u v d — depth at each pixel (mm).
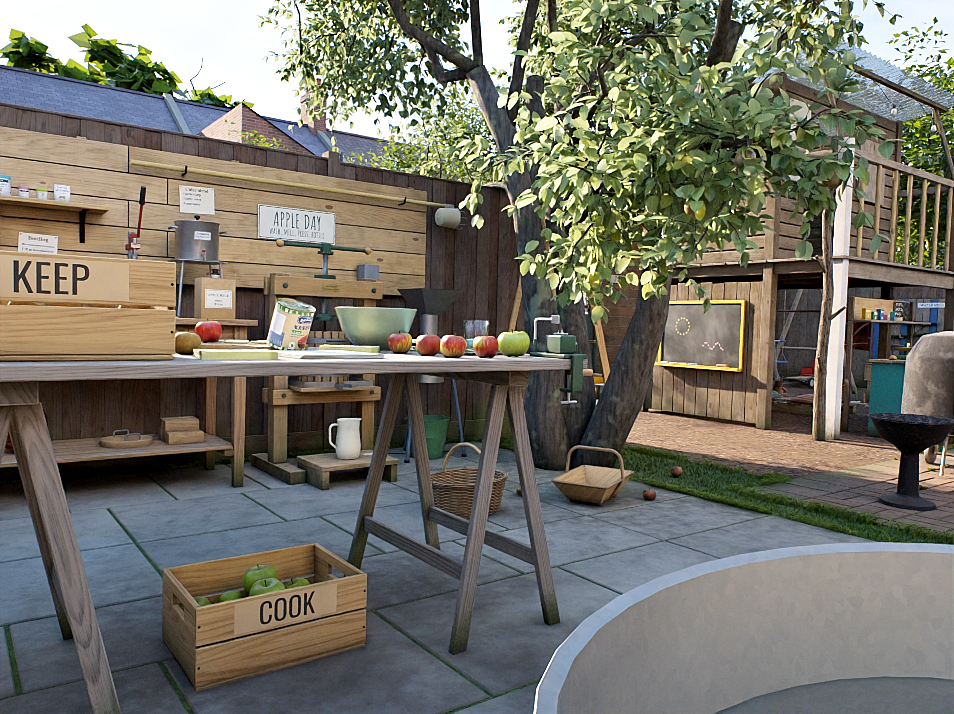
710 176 2746
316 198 4535
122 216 3889
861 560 700
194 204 4101
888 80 6623
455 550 2766
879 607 699
